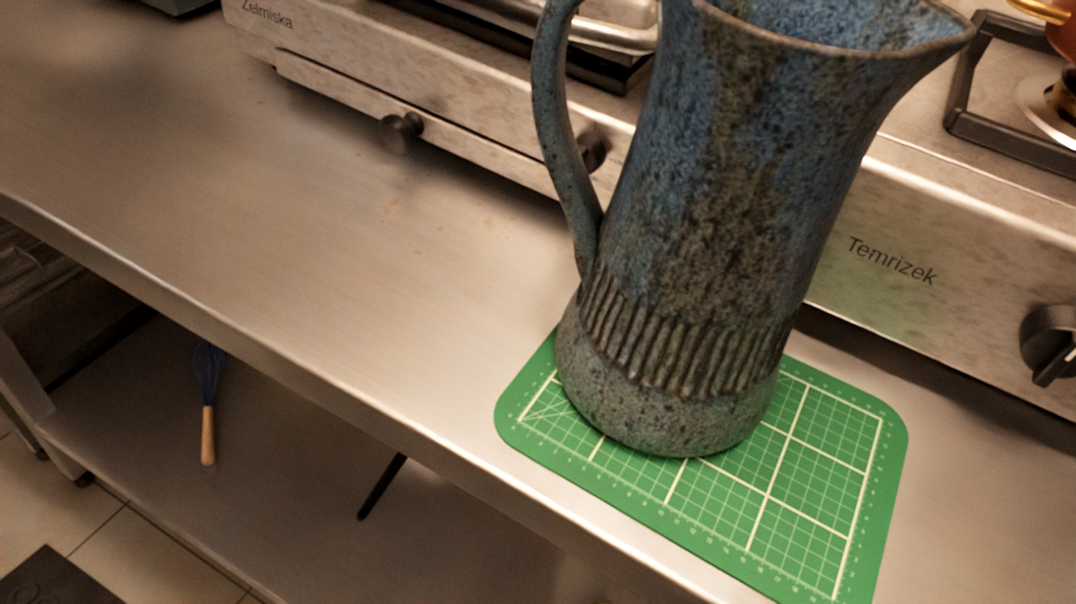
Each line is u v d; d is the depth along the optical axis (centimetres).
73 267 136.3
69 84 61.6
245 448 114.4
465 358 46.0
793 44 24.8
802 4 34.0
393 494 112.1
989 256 42.3
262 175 56.3
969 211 41.6
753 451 43.6
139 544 123.0
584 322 40.8
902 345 52.3
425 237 53.8
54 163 54.1
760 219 30.9
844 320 53.4
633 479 41.1
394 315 47.8
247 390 122.0
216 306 46.4
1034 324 41.5
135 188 53.3
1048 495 44.6
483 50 53.9
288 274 49.2
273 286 48.3
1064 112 49.8
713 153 29.5
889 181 42.9
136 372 121.6
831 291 48.1
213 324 46.9
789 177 29.4
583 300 41.7
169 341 127.0
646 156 32.6
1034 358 41.9
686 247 32.8
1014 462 46.1
